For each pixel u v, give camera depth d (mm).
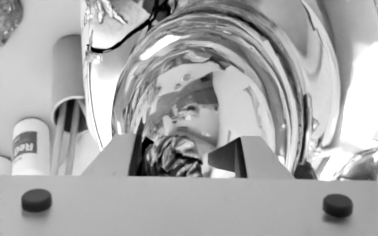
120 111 260
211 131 224
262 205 137
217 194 141
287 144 251
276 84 248
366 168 347
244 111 235
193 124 224
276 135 250
